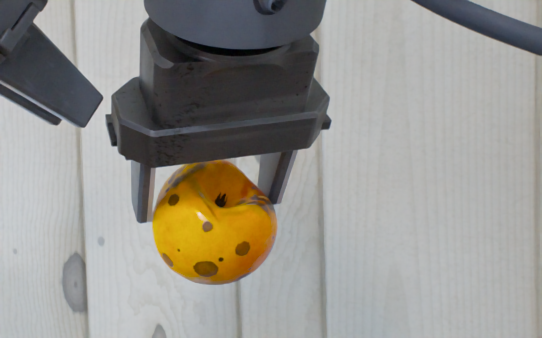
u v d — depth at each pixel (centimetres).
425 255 53.9
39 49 28.8
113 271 64.5
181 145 31.5
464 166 52.3
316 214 56.8
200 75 29.2
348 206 55.7
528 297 51.5
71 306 66.5
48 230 66.8
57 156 65.7
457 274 53.2
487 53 51.1
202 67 29.0
